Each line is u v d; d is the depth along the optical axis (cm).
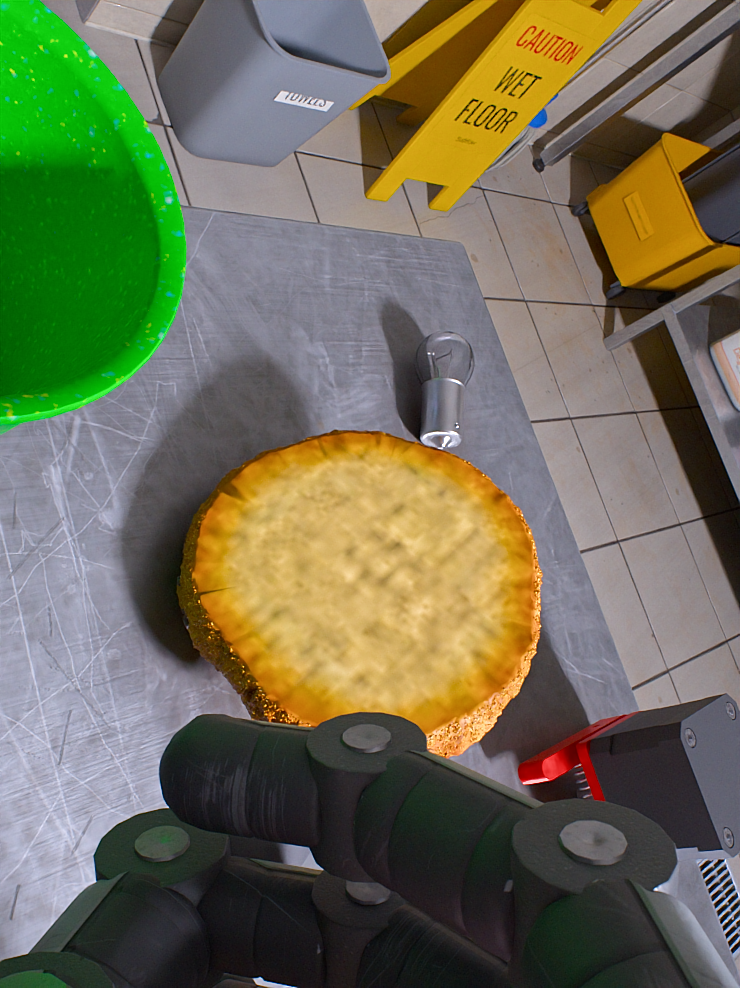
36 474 24.5
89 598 24.3
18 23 15.8
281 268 33.5
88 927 12.2
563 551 38.7
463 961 11.7
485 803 11.0
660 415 246.7
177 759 12.8
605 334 242.8
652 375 251.9
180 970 12.4
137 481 26.5
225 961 13.2
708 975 8.4
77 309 17.3
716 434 221.9
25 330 18.5
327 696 23.2
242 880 13.4
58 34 16.1
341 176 192.3
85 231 17.3
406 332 37.0
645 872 9.7
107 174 16.8
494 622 25.2
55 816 21.8
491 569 26.1
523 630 25.2
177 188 160.6
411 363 36.5
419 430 35.4
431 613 25.0
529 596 25.8
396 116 213.9
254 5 143.4
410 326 37.3
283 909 13.0
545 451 205.7
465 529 26.7
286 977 13.0
